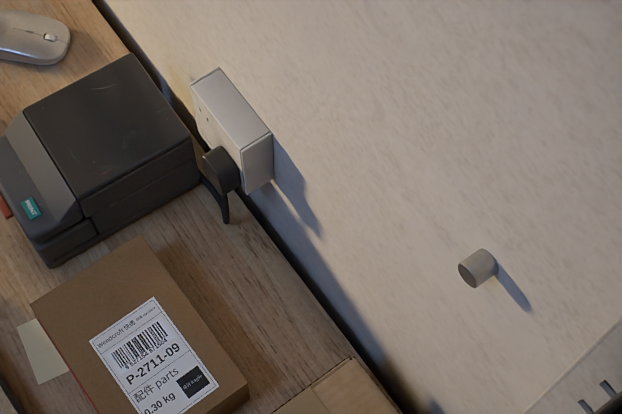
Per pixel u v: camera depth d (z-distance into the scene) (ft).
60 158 2.919
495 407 2.293
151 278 2.916
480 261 1.793
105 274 2.919
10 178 2.973
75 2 3.606
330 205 2.549
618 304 1.482
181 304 2.881
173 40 3.043
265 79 2.423
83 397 2.960
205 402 2.753
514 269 1.748
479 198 1.708
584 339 1.657
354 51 1.826
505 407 2.228
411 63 1.641
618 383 1.477
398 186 2.027
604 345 1.446
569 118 1.309
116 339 2.829
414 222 2.065
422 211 1.987
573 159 1.360
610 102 1.207
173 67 3.260
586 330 1.631
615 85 1.179
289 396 2.966
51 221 2.911
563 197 1.445
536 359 1.899
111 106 3.000
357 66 1.855
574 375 1.606
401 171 1.963
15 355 3.015
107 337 2.832
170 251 3.172
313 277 3.200
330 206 2.554
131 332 2.839
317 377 2.993
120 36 3.771
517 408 2.160
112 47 3.520
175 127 2.970
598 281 1.497
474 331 2.121
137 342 2.826
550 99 1.324
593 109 1.248
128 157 2.923
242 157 2.646
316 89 2.133
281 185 2.883
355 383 2.688
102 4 3.725
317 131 2.293
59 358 3.010
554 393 1.729
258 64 2.403
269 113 2.563
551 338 1.777
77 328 2.844
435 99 1.638
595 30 1.152
